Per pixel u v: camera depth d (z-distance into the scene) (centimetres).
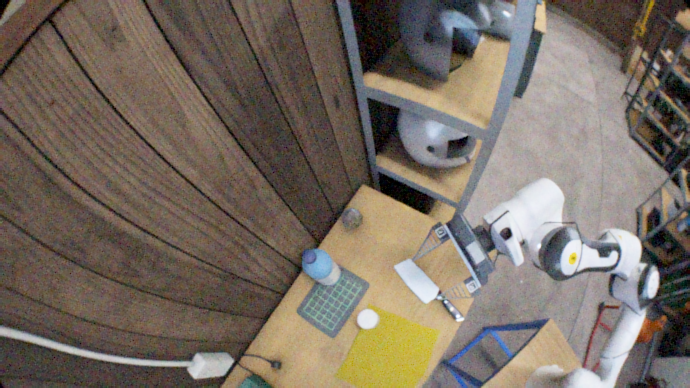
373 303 90.4
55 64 12.6
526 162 199.6
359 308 90.4
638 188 157.3
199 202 47.9
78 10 11.4
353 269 97.2
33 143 14.0
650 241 118.5
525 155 202.7
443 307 85.2
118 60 22.3
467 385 135.7
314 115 67.3
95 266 29.6
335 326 88.4
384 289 92.0
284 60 49.7
